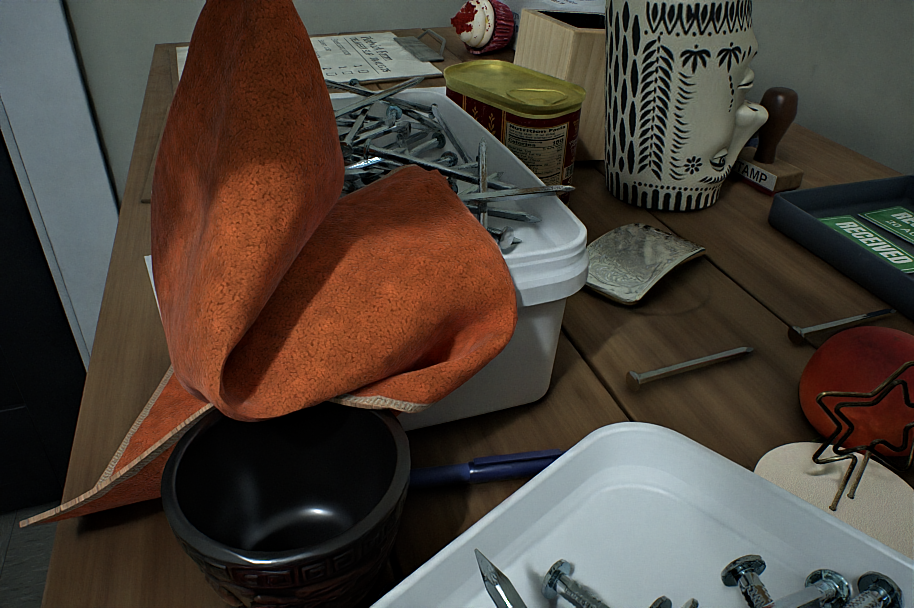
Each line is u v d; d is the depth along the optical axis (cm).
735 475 17.3
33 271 108.7
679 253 41.5
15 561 123.5
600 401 32.2
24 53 91.0
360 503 24.8
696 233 46.5
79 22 92.7
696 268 42.5
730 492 17.5
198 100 22.6
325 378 22.2
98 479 27.9
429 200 27.0
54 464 128.9
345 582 19.9
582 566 16.8
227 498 23.6
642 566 16.8
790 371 34.2
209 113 22.3
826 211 48.7
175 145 24.0
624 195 50.0
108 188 103.5
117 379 33.2
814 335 36.8
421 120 40.3
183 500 20.6
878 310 38.9
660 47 43.2
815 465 25.7
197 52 22.2
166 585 23.9
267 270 20.7
